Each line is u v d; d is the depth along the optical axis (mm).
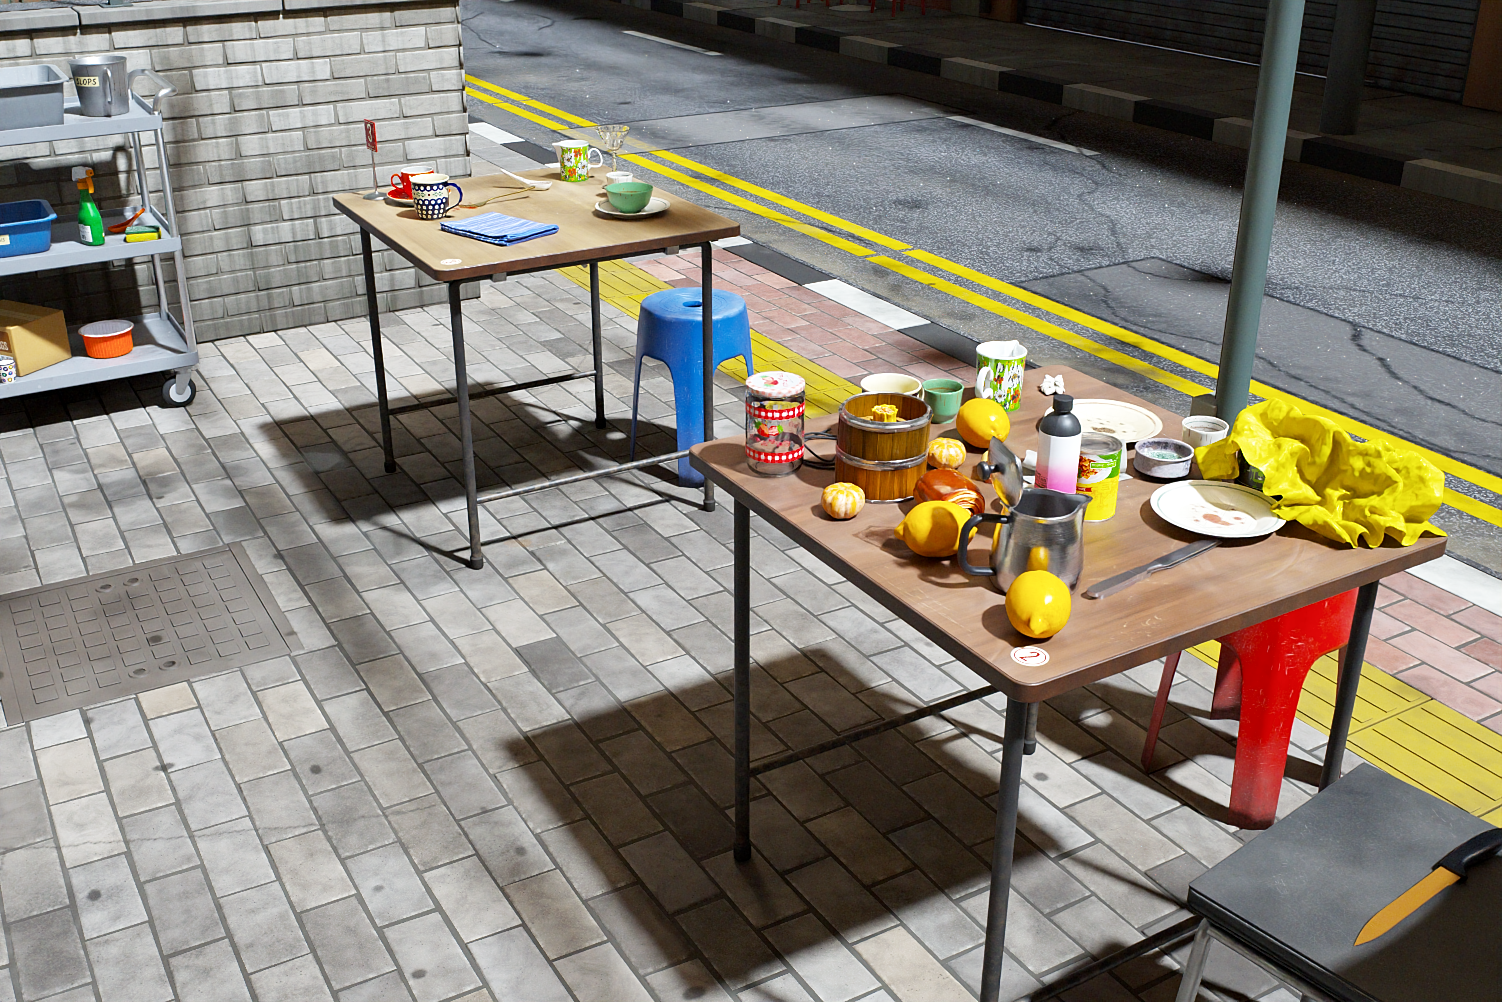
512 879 2510
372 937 2380
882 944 2365
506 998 2257
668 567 3543
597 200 3701
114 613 3341
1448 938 1682
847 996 2263
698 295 3990
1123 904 2449
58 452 4186
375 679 3090
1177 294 5502
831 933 2393
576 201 3693
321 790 2742
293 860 2554
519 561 3572
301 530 3728
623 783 2761
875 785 2752
